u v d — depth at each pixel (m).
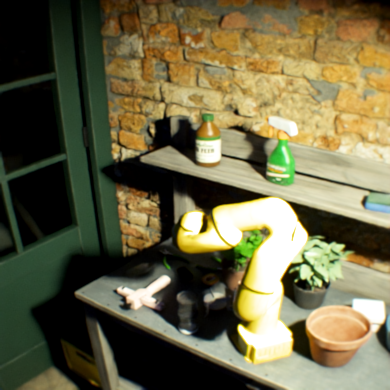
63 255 2.235
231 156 1.840
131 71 1.913
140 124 2.021
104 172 2.195
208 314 1.605
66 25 1.824
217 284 1.753
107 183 2.232
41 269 2.176
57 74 1.880
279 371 1.361
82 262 2.362
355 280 1.648
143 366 2.135
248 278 1.182
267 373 1.356
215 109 1.774
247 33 1.566
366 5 1.297
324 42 1.424
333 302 1.640
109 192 2.261
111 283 1.767
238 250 1.579
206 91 1.769
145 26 1.796
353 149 1.544
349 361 1.368
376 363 1.366
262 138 1.639
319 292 1.549
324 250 1.476
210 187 1.971
